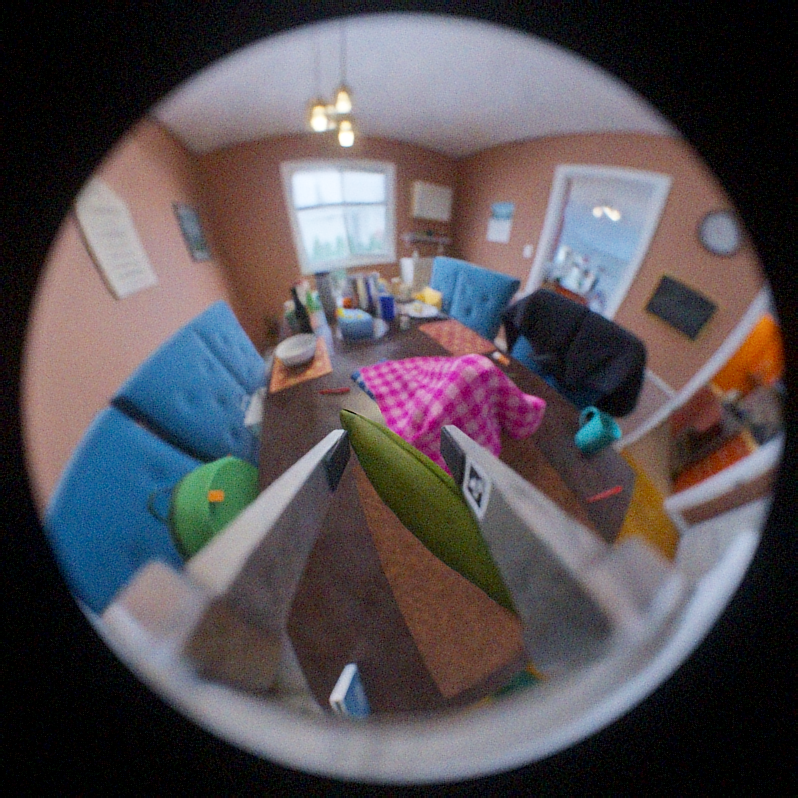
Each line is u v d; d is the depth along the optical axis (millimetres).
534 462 316
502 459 327
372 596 174
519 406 295
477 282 889
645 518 543
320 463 59
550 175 615
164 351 273
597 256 3167
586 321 407
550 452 332
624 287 643
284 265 1417
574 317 439
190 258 556
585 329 418
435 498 67
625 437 925
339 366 546
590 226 1719
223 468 251
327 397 452
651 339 589
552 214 828
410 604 165
